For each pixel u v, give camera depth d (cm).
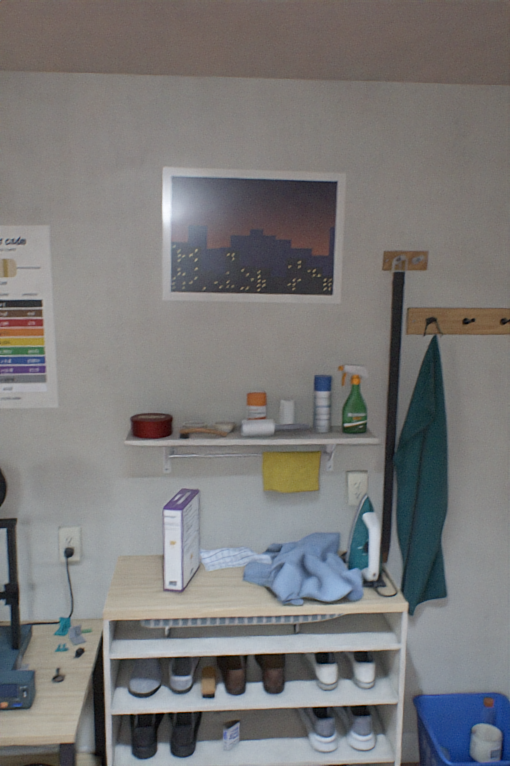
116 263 226.9
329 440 222.6
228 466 241.2
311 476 236.5
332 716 224.2
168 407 236.1
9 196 221.0
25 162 219.7
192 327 232.2
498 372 242.8
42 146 219.3
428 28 173.6
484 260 235.9
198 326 232.3
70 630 230.9
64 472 237.2
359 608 208.6
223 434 222.6
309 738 226.4
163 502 241.6
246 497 243.5
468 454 247.0
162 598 211.0
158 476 239.9
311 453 235.3
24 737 183.6
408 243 233.0
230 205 226.4
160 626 210.2
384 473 241.7
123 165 222.0
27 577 242.4
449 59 199.1
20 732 185.0
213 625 211.5
